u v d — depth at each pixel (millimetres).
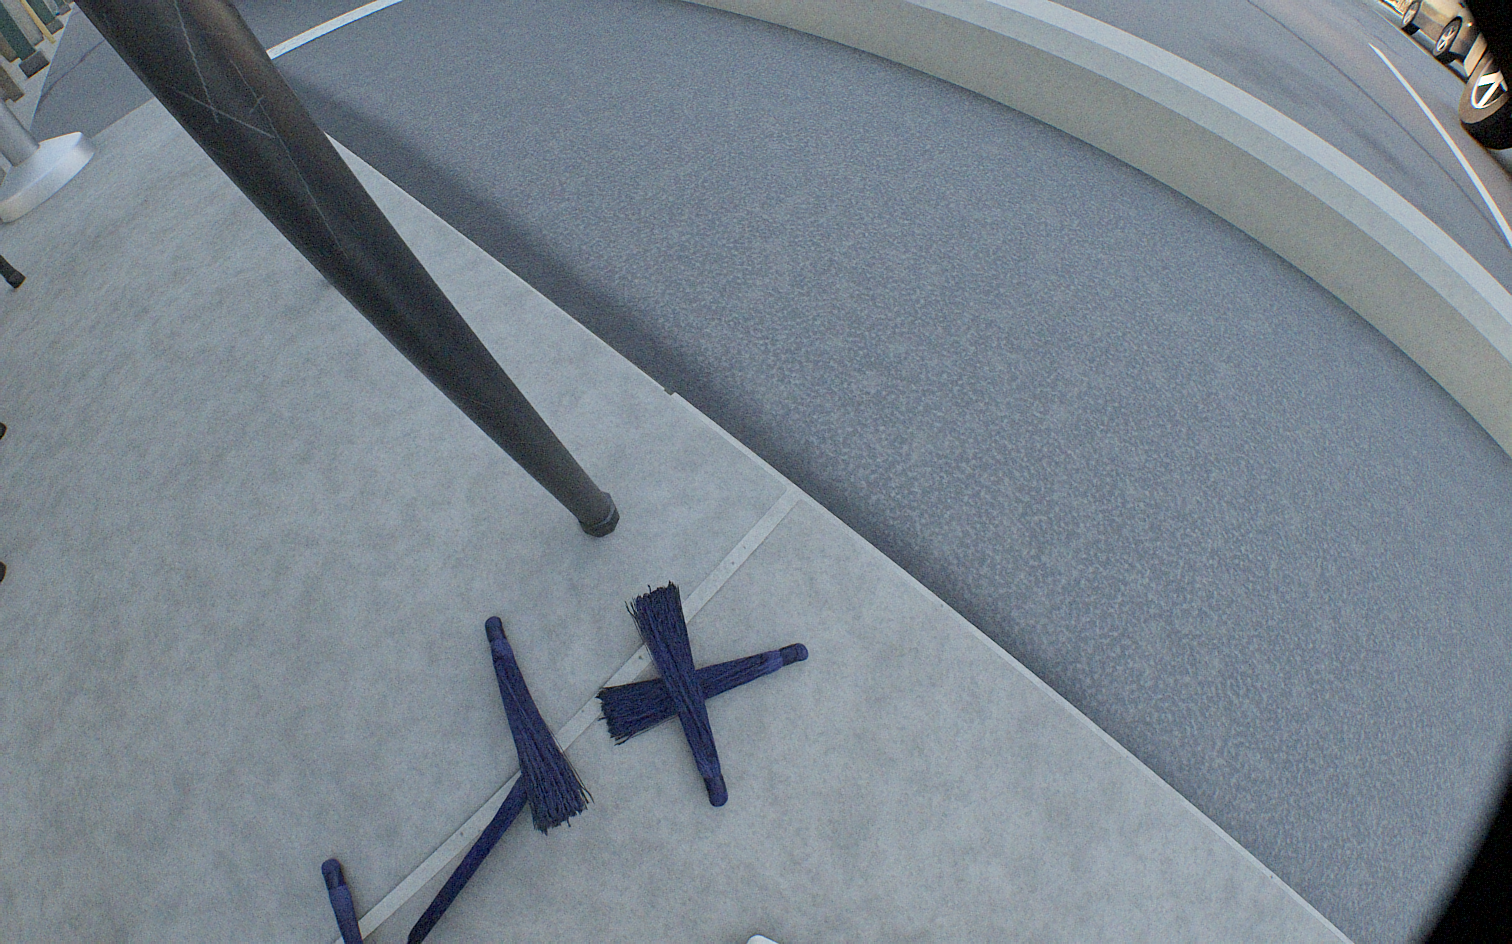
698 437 358
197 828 232
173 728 261
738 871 230
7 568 314
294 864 227
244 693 275
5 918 177
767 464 349
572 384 385
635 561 316
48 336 463
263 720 267
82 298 493
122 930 193
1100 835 221
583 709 275
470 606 304
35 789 229
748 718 268
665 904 223
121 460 366
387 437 367
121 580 311
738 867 231
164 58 60
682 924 218
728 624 295
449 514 335
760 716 269
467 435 366
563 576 312
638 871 231
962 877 220
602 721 270
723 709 271
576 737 267
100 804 231
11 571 312
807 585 304
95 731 255
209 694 273
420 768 257
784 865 230
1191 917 188
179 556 322
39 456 373
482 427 187
